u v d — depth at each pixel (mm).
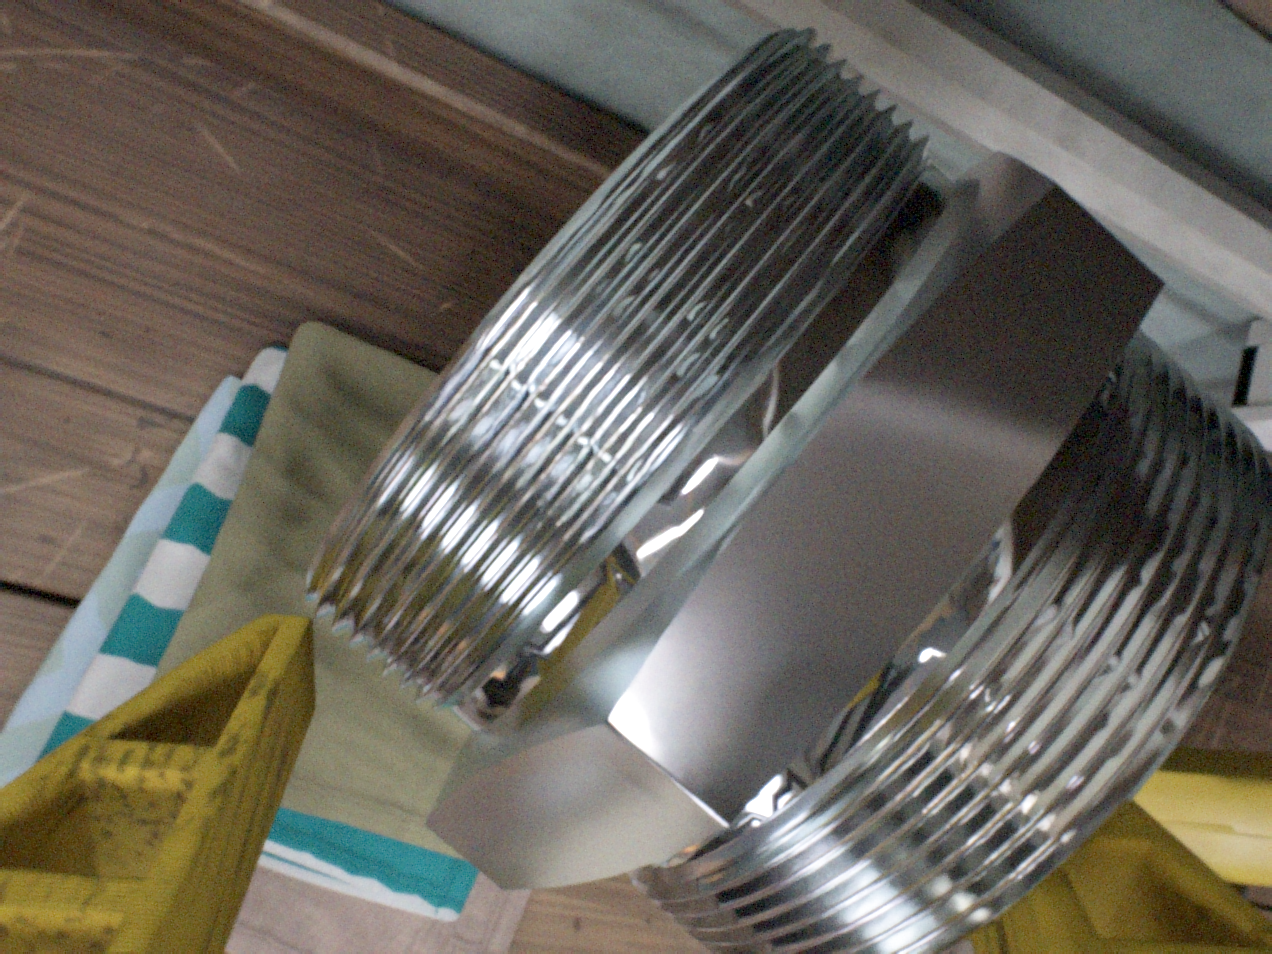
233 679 100
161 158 286
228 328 292
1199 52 200
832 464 76
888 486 77
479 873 308
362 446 289
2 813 77
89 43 280
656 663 74
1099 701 82
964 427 77
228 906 86
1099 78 216
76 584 274
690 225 80
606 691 77
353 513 88
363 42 260
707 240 80
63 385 275
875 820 84
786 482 76
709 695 74
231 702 101
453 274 318
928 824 84
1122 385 94
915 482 77
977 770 83
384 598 92
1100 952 79
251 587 267
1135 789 82
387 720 288
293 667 100
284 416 275
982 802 84
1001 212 83
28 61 274
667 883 101
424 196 315
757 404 81
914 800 84
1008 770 82
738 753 74
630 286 79
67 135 277
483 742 103
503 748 93
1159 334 327
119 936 69
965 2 205
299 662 102
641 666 74
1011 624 82
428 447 82
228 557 262
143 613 258
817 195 84
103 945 73
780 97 89
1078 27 203
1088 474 86
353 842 287
